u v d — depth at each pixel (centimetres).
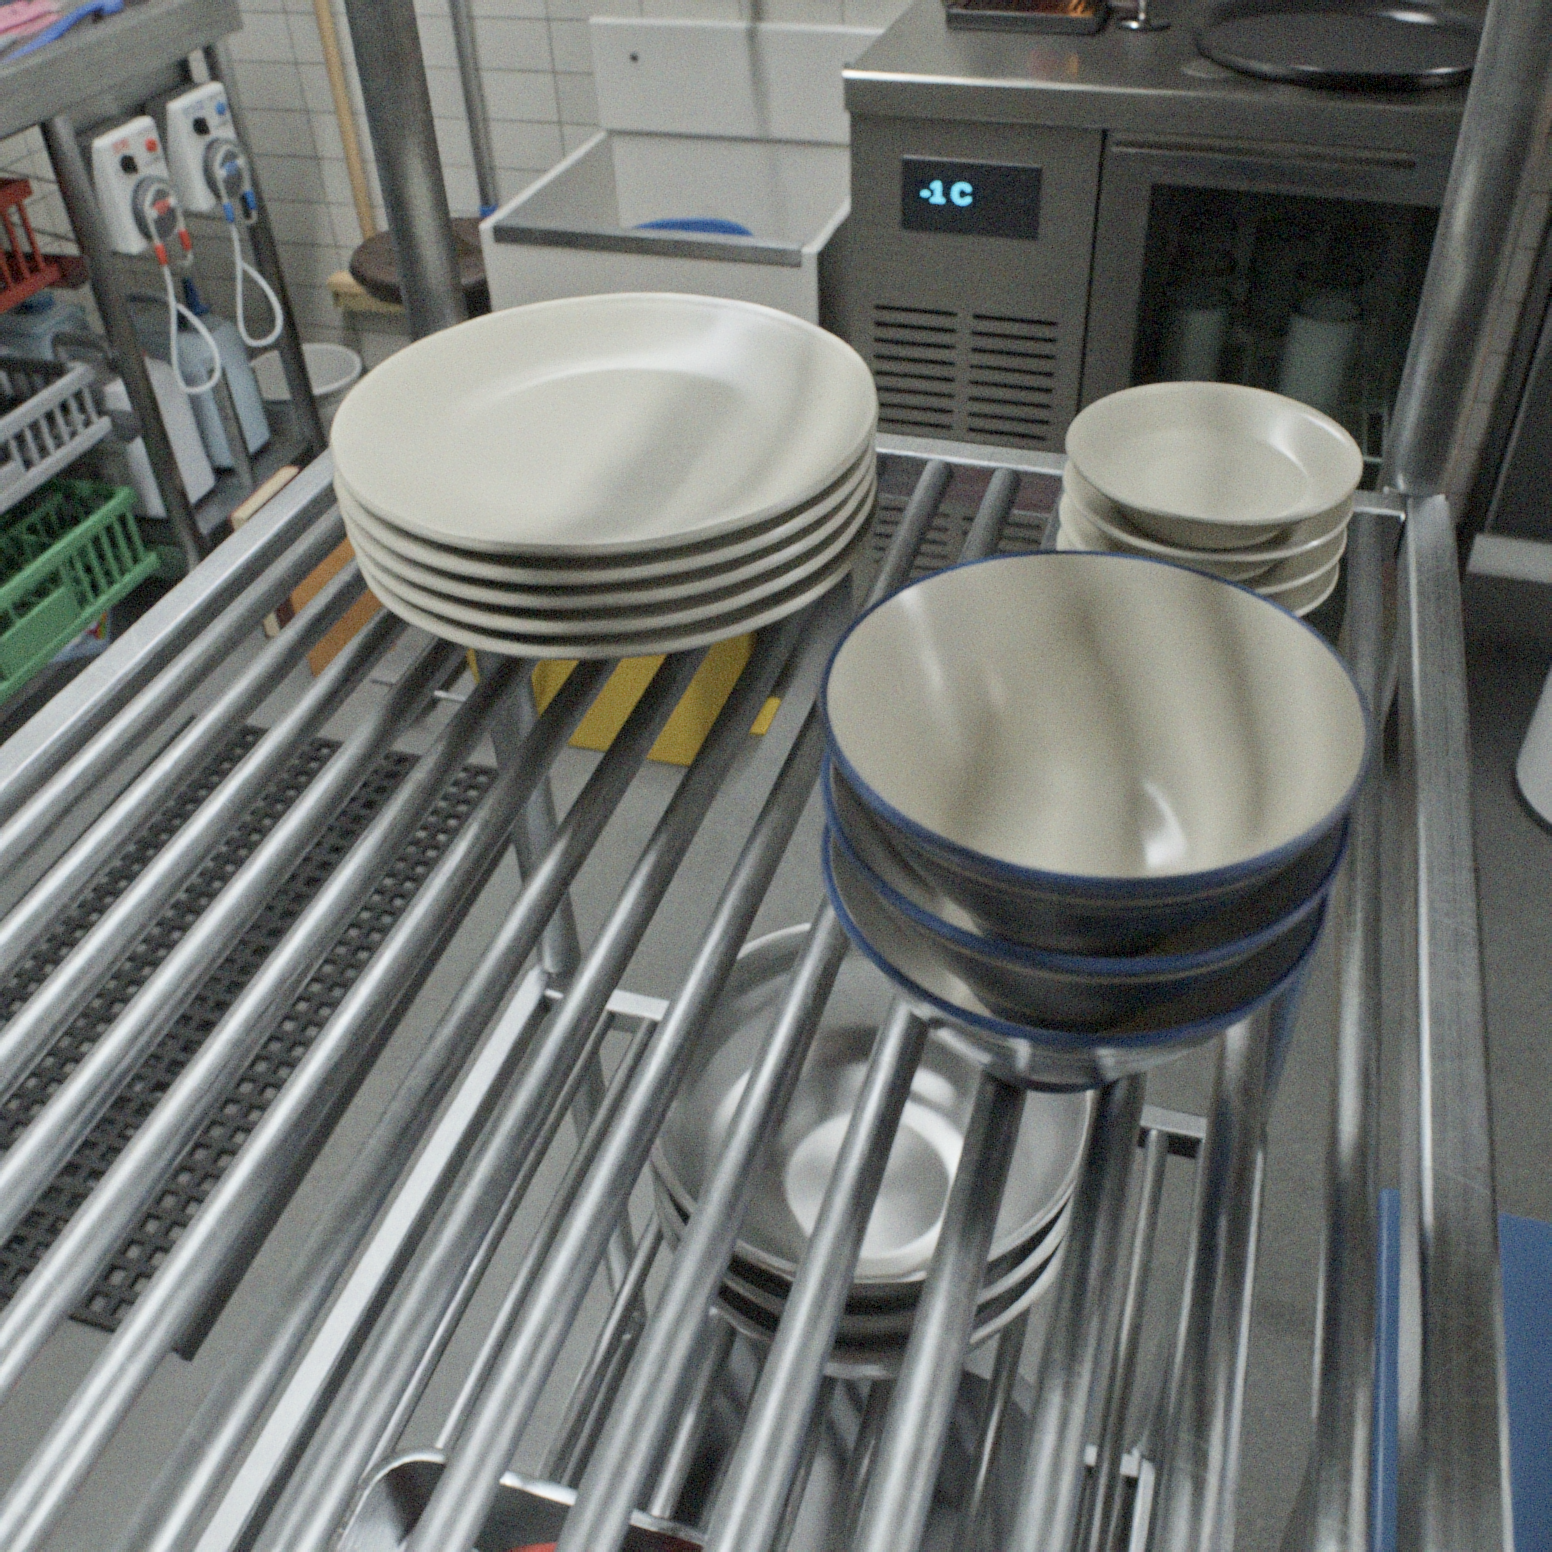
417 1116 36.0
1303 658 32.2
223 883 182.6
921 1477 28.8
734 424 52.6
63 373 197.1
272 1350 31.3
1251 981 32.4
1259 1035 37.0
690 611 46.2
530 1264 77.3
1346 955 38.9
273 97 234.5
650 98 213.6
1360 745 29.3
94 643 223.0
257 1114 156.6
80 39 174.8
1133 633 35.0
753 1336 67.0
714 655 193.1
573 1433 70.3
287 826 44.1
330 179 241.0
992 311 163.1
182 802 194.8
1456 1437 28.7
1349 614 51.4
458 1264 32.9
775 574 48.0
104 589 206.3
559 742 47.4
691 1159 70.6
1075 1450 29.1
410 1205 80.2
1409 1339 31.4
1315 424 48.9
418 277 64.2
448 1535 28.2
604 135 218.2
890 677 33.7
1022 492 59.7
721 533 44.9
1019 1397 98.3
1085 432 49.1
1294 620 32.6
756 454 50.8
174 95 196.4
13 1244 145.0
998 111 148.0
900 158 155.4
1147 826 34.2
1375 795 43.6
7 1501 28.8
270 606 54.4
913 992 30.5
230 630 52.6
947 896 30.5
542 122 223.9
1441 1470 28.3
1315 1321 134.4
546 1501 61.6
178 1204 147.0
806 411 52.3
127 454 212.8
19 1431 130.0
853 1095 76.7
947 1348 30.8
